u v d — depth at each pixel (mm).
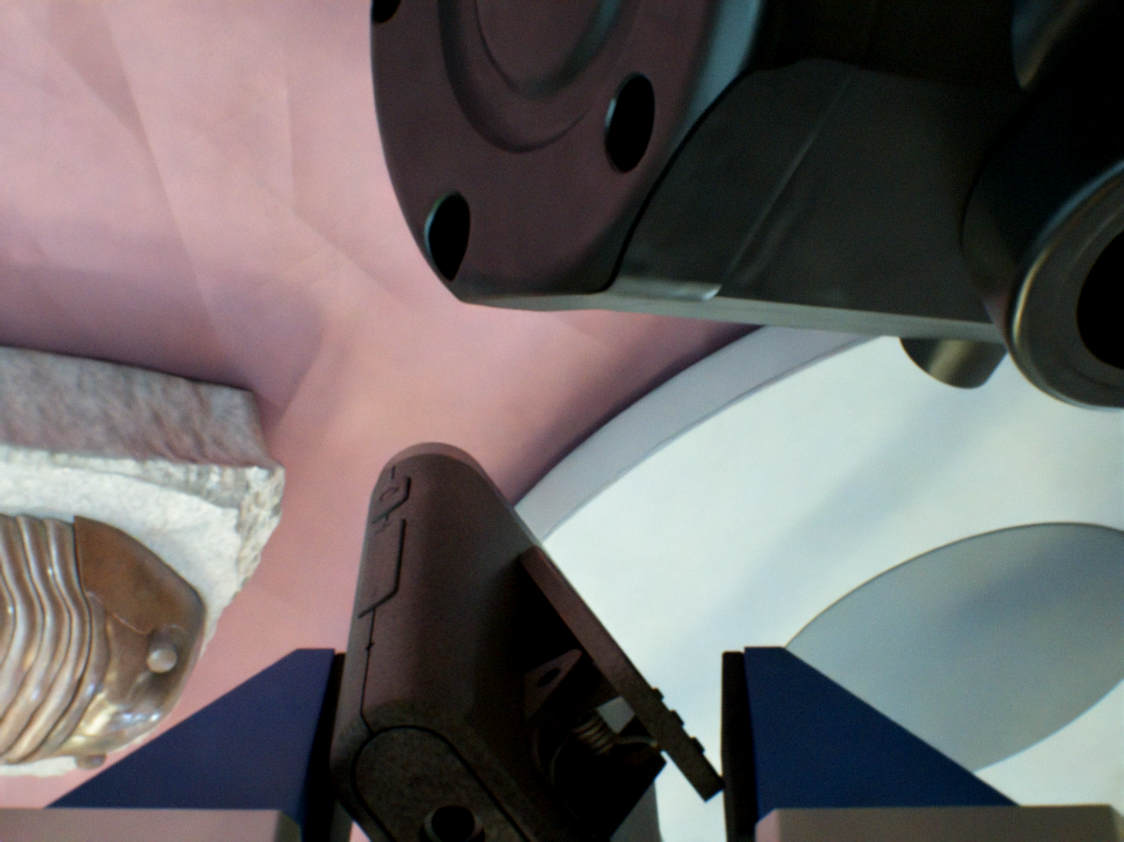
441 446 299
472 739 234
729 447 412
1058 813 220
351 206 375
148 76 347
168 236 369
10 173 352
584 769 262
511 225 289
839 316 301
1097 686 496
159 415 382
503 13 296
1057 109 272
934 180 279
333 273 384
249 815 222
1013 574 460
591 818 252
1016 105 274
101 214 363
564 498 419
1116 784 527
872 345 403
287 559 429
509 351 407
